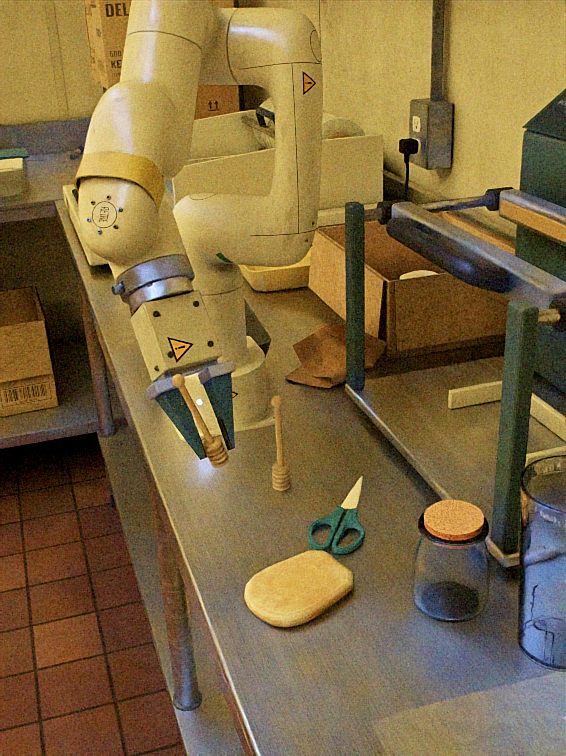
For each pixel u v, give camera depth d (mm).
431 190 1771
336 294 1384
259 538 887
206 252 1010
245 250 988
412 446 989
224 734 1499
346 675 711
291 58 911
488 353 1275
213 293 1032
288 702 687
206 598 806
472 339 1292
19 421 2588
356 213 1025
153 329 851
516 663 715
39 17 2712
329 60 2180
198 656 1673
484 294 1256
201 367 879
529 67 1376
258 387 1092
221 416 878
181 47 866
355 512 909
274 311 1464
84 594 2231
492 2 1444
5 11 2676
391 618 771
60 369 2916
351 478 983
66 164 2674
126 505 2158
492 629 752
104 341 1382
